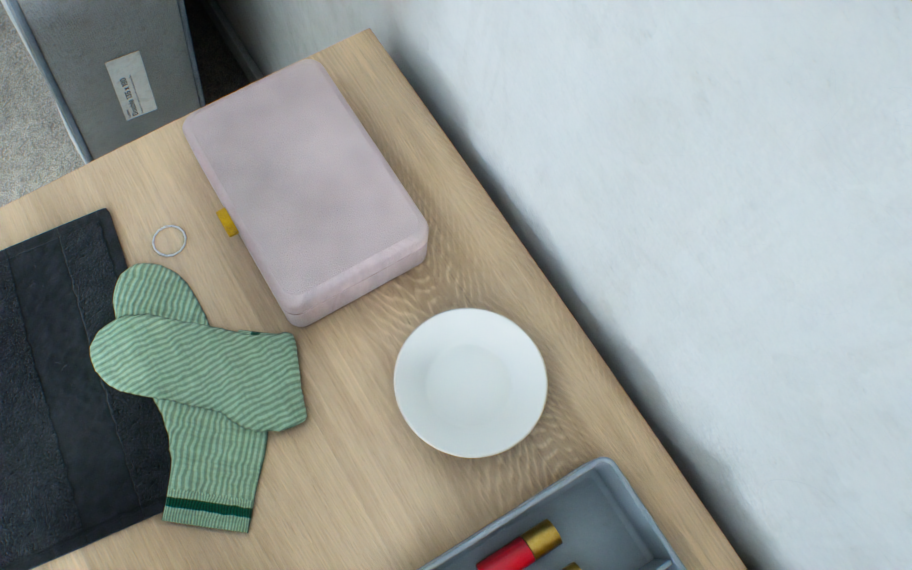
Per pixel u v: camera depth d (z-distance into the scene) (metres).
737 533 0.521
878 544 0.371
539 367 0.513
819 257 0.308
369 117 0.602
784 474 0.423
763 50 0.278
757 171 0.316
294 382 0.516
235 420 0.510
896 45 0.227
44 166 1.425
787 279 0.334
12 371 0.526
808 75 0.265
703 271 0.394
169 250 0.562
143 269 0.550
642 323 0.492
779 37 0.268
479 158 0.607
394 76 0.615
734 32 0.287
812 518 0.418
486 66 0.506
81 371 0.527
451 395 0.521
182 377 0.520
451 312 0.523
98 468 0.505
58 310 0.541
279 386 0.514
